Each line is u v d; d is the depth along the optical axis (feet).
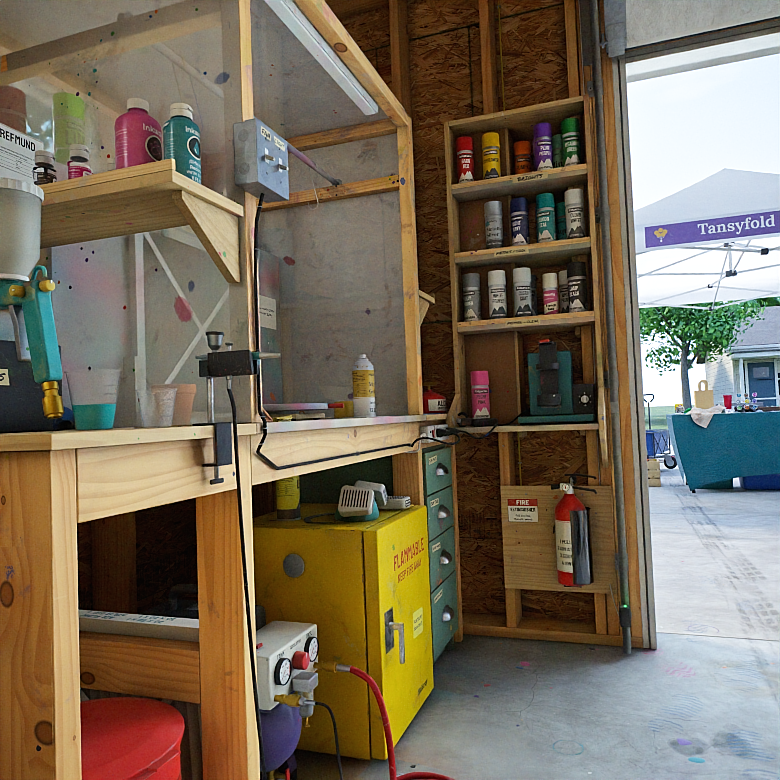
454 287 7.890
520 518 7.858
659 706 5.989
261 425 3.606
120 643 3.761
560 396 7.237
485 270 8.126
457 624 7.616
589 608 8.067
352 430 5.023
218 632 3.538
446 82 8.859
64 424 3.528
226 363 3.196
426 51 8.967
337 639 5.252
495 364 8.054
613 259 7.634
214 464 3.184
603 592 7.519
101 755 2.901
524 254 7.622
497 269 8.075
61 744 2.351
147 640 3.783
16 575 2.403
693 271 22.184
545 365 7.176
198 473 3.184
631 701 6.111
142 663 3.703
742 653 7.166
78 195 3.220
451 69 8.840
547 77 8.401
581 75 7.809
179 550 7.838
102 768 2.808
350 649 5.212
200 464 3.203
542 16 8.442
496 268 8.080
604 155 7.308
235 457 3.220
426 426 6.664
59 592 2.376
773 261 21.351
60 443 2.314
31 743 2.359
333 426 4.503
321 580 5.313
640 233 15.089
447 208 7.949
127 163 3.347
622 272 7.597
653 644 7.370
